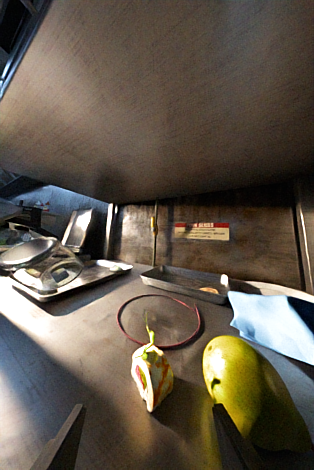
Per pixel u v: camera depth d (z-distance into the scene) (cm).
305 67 15.4
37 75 17.0
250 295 24.7
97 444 9.1
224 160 34.1
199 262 54.6
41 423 10.0
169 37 13.4
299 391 12.7
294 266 40.5
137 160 35.3
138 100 19.7
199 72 16.2
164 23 12.6
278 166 36.1
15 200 211.7
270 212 45.6
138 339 18.5
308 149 29.1
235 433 6.2
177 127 24.4
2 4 22.3
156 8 11.7
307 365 15.4
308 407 11.5
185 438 9.5
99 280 38.2
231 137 26.3
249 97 18.8
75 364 14.6
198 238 56.3
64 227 117.6
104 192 62.4
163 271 53.4
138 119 22.9
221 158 33.3
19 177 156.4
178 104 20.1
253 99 19.1
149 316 23.9
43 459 5.3
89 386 12.6
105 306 26.8
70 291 30.5
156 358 12.5
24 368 14.0
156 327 21.0
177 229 61.8
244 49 14.1
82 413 7.3
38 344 17.1
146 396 11.4
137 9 11.8
